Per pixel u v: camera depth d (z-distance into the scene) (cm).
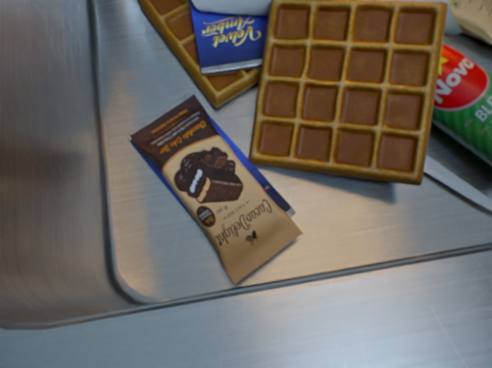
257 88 46.3
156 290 39.9
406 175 38.2
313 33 41.0
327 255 40.7
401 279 18.2
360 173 39.4
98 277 36.5
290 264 40.5
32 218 27.8
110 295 36.0
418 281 18.2
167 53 47.8
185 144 40.8
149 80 46.8
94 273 35.9
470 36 48.1
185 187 39.4
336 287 18.2
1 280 22.4
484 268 18.4
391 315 17.8
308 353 17.4
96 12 49.6
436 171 42.5
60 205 32.2
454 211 41.9
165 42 48.2
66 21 40.7
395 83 39.3
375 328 17.7
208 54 44.8
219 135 41.6
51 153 32.3
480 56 47.3
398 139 39.1
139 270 40.5
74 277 31.8
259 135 42.0
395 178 38.6
